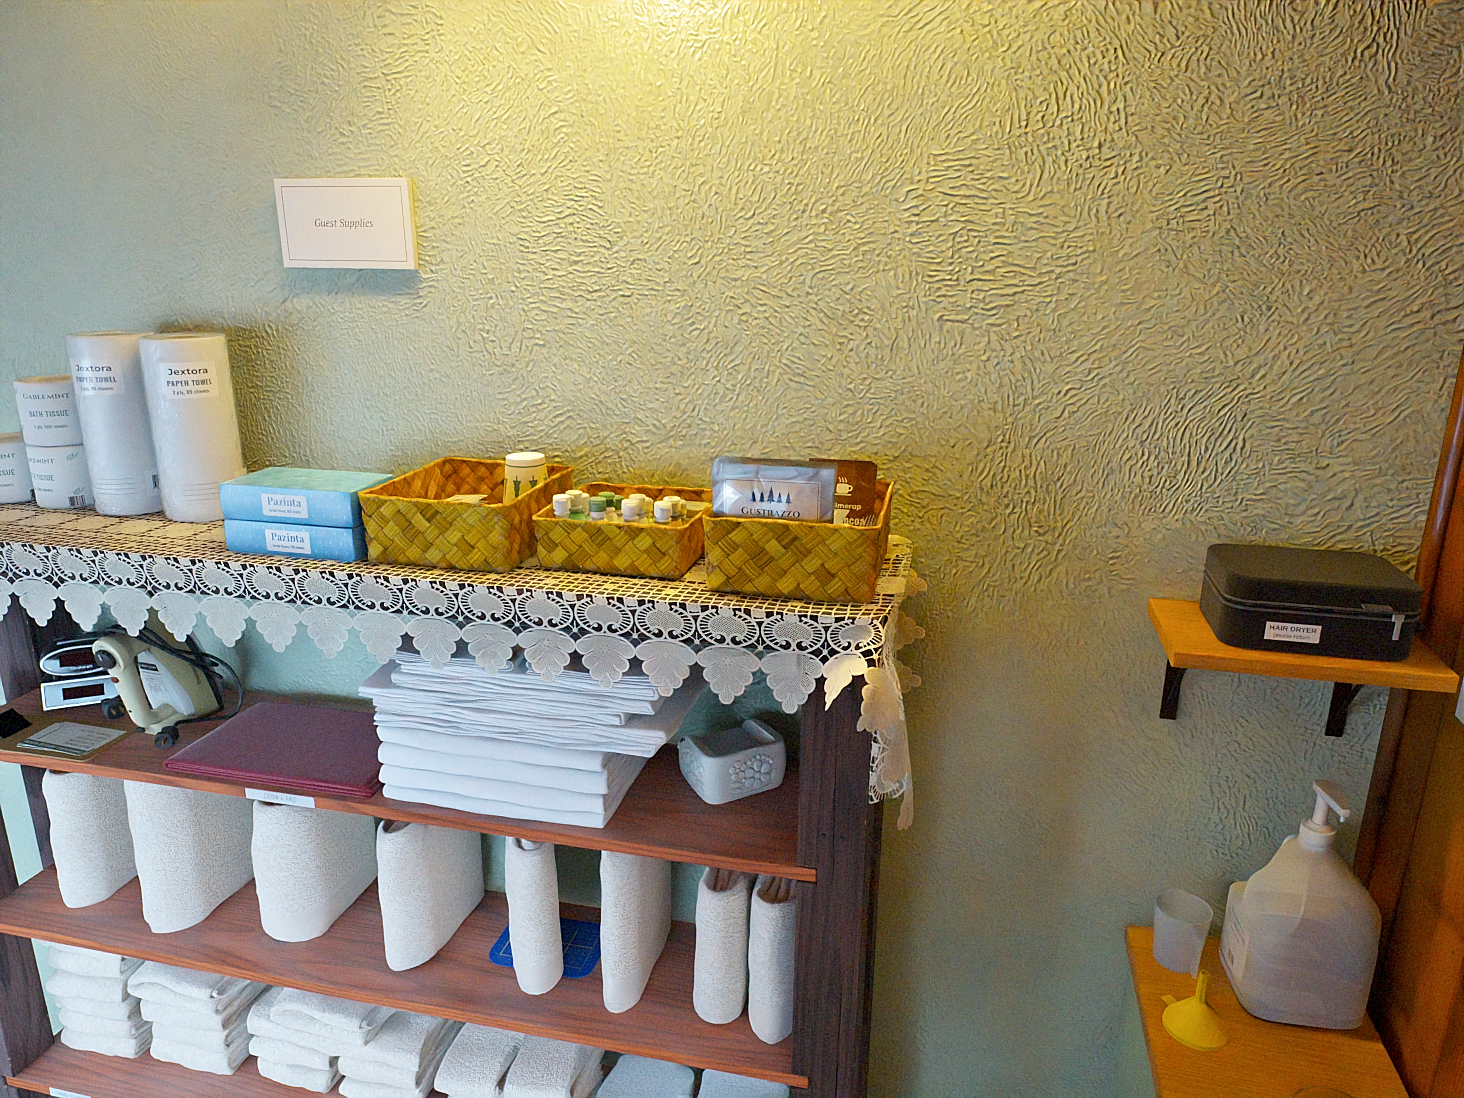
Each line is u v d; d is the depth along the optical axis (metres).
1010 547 1.451
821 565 1.227
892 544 1.449
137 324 1.684
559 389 1.542
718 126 1.381
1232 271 1.286
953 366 1.398
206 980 1.803
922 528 1.472
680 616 1.261
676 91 1.381
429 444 1.621
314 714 1.700
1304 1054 1.289
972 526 1.454
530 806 1.415
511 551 1.334
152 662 1.647
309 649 1.790
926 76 1.304
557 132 1.434
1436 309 1.246
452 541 1.335
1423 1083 1.247
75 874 1.744
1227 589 1.241
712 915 1.448
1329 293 1.267
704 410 1.499
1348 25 1.185
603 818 1.403
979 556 1.465
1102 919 1.581
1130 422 1.365
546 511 1.383
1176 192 1.275
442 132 1.473
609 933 1.493
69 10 1.553
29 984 1.844
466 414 1.591
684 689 1.471
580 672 1.336
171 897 1.685
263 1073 1.824
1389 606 1.186
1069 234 1.317
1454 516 1.278
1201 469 1.361
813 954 1.352
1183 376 1.333
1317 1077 1.254
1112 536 1.413
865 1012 1.606
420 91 1.463
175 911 1.696
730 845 1.372
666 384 1.501
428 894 1.604
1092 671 1.473
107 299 1.684
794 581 1.240
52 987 1.842
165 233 1.625
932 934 1.659
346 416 1.642
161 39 1.532
